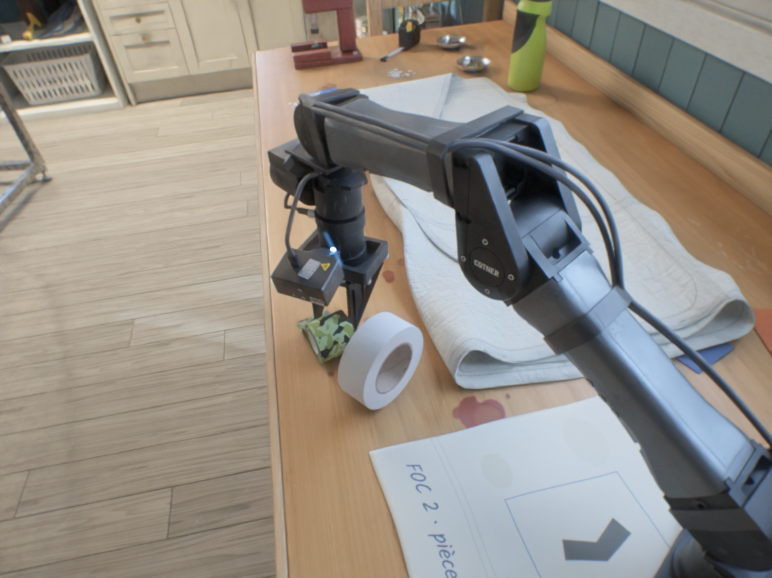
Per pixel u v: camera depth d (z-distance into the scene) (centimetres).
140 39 324.6
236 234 232.2
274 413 63.2
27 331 194.4
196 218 243.8
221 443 153.6
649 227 78.2
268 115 128.2
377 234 88.9
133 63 333.4
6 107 252.1
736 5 89.4
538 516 52.0
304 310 76.2
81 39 317.0
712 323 68.2
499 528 51.3
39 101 347.9
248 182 265.4
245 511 137.9
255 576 125.8
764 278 75.0
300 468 57.6
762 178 85.9
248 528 134.5
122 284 211.3
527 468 55.8
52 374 177.9
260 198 100.0
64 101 351.0
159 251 226.3
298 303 77.4
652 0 105.6
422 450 58.1
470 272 43.0
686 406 38.8
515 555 49.4
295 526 52.9
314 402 64.0
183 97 356.2
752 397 60.6
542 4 115.7
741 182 90.2
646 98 110.4
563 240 41.5
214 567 127.9
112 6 310.6
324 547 51.2
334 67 150.1
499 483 54.8
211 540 132.8
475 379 64.4
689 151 100.9
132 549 132.4
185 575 127.0
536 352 66.0
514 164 42.7
